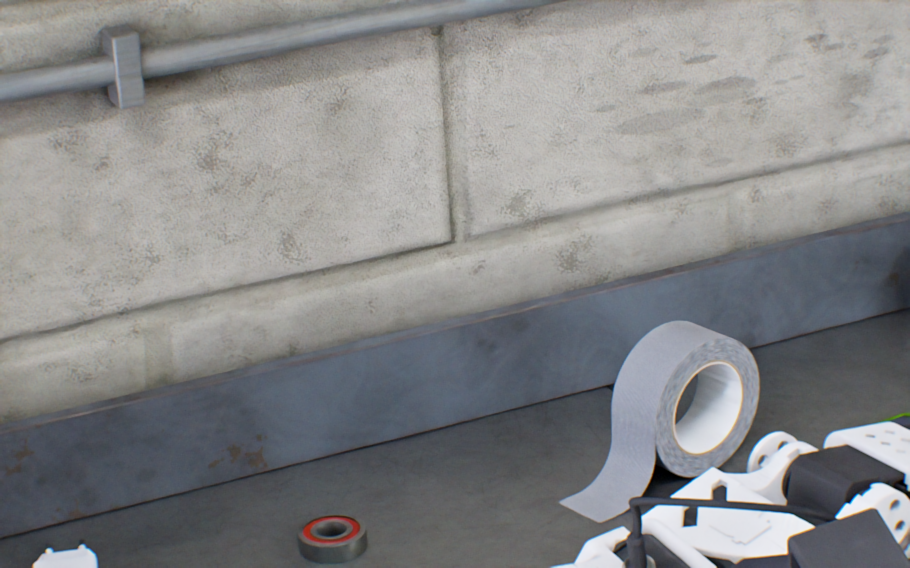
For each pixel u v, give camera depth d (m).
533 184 1.436
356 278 1.407
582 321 1.447
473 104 1.398
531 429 1.421
